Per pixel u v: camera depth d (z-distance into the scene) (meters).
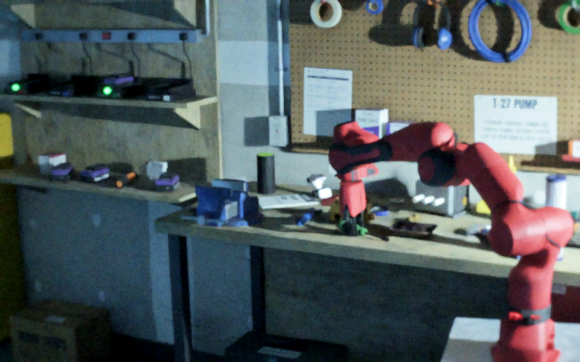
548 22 3.252
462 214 3.353
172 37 3.966
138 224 4.324
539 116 3.332
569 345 2.542
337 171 2.935
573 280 2.712
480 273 2.849
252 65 3.881
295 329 3.970
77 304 4.507
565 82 3.264
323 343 3.677
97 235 4.456
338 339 3.880
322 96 3.729
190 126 4.059
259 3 3.811
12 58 4.509
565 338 2.593
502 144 3.418
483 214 3.363
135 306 4.429
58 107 4.397
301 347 3.615
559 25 3.235
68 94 4.082
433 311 3.652
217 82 3.956
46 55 4.374
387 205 3.525
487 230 3.074
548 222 2.404
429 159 2.600
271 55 3.830
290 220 3.354
